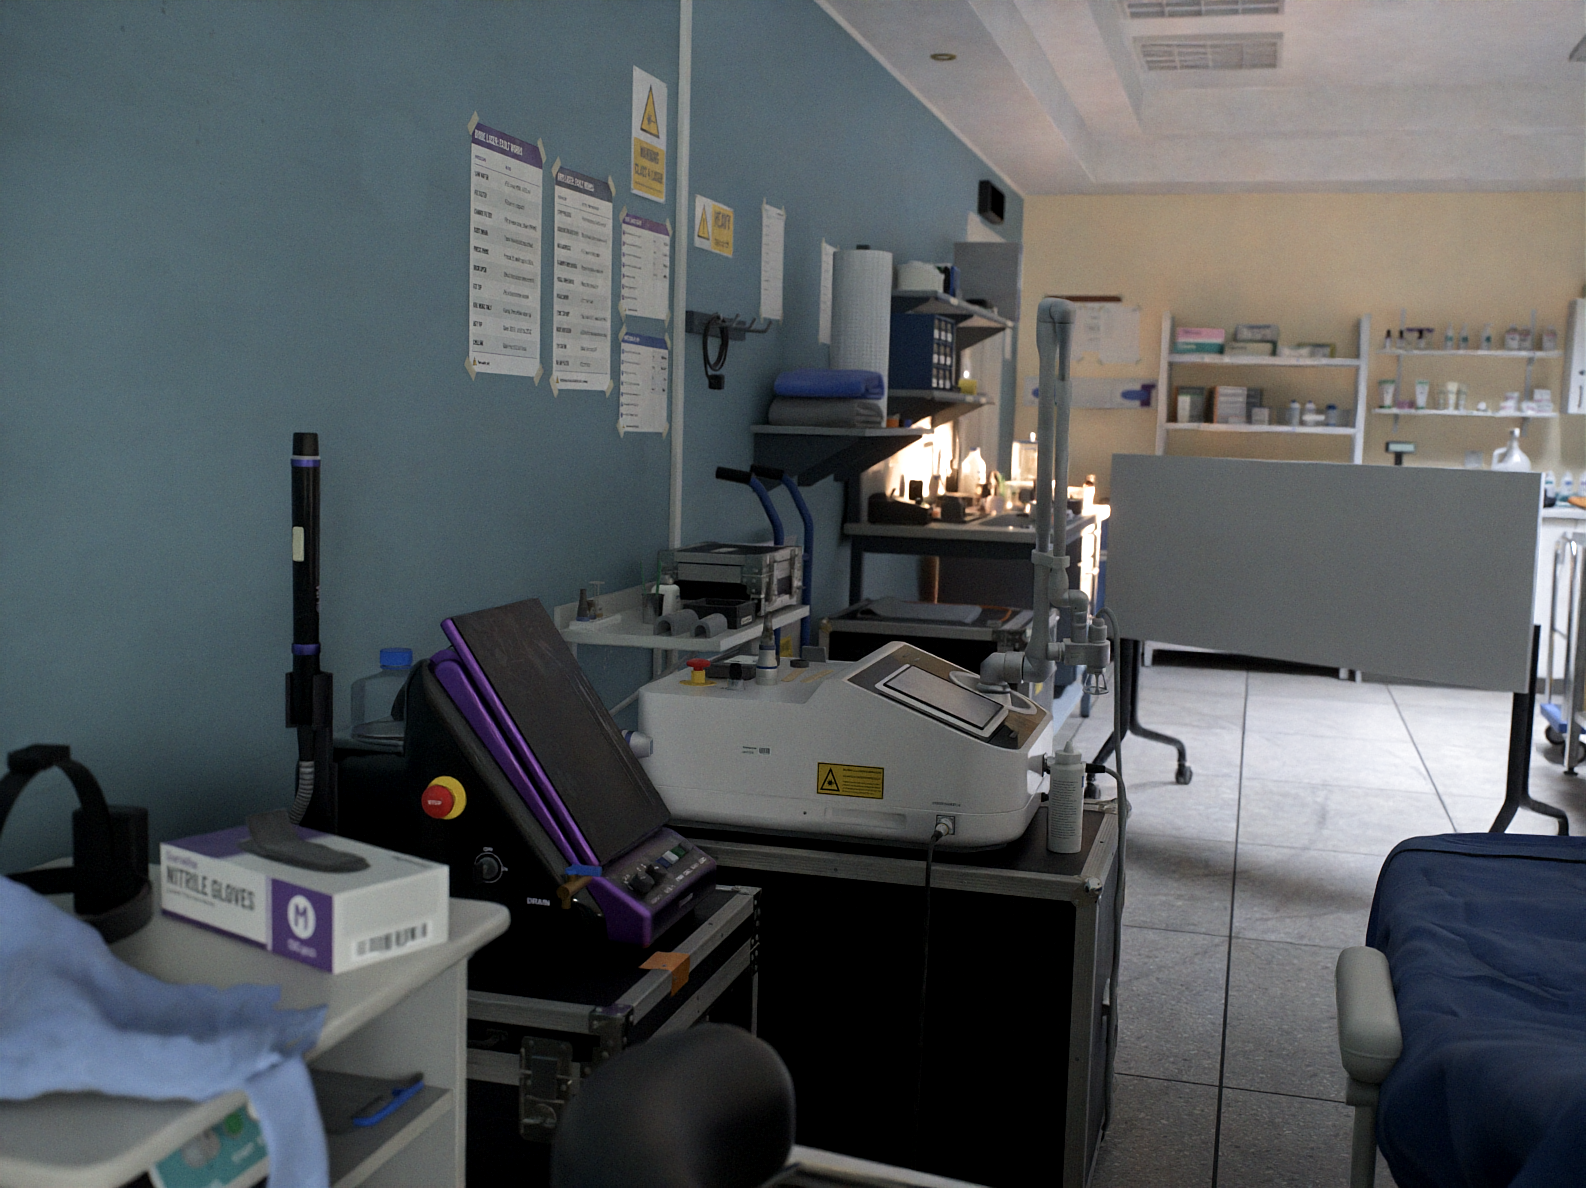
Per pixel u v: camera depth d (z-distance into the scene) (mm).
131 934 1380
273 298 2349
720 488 4345
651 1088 1131
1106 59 6682
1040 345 2746
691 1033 1251
